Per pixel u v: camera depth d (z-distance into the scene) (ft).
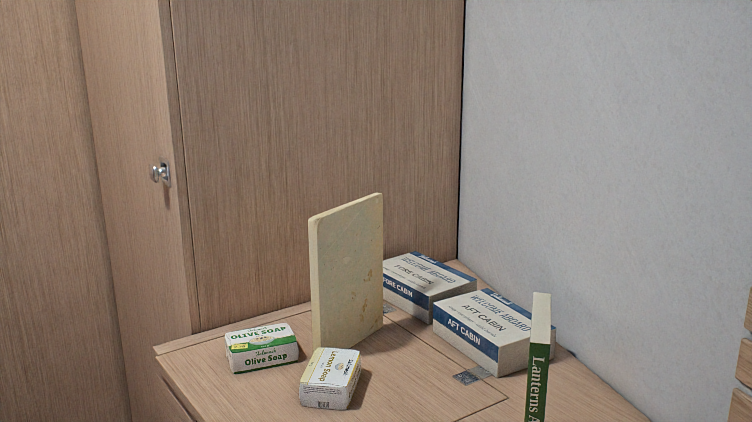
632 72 2.733
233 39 3.254
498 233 3.889
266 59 3.369
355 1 3.548
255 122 3.424
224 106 3.316
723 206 2.390
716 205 2.418
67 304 4.689
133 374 4.796
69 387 4.847
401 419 2.866
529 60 3.400
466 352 3.307
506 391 3.045
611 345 3.057
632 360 2.935
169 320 3.819
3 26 4.066
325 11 3.472
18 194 4.346
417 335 3.505
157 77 3.221
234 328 3.586
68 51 4.288
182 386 3.101
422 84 3.913
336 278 3.206
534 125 3.425
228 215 3.476
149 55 3.255
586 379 3.127
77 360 4.827
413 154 4.008
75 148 4.458
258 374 3.186
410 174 4.034
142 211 3.848
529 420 2.344
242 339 3.256
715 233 2.437
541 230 3.475
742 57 2.248
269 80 3.406
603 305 3.077
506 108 3.653
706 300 2.511
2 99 4.161
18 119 4.236
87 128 4.465
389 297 3.826
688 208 2.541
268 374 3.185
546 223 3.426
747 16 2.212
